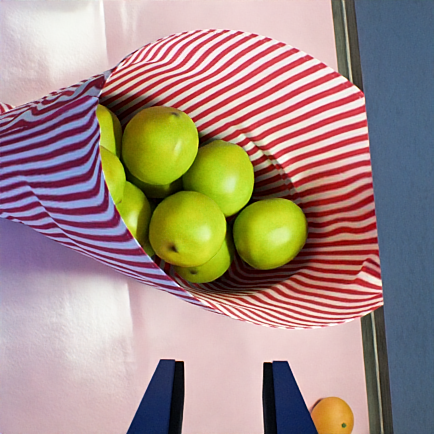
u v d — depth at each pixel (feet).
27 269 2.862
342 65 3.503
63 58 2.954
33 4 2.912
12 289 2.835
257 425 3.231
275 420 0.592
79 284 2.943
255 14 3.319
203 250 2.559
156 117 2.555
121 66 2.175
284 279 2.820
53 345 2.890
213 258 2.753
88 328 2.950
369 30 1.490
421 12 1.376
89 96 1.944
